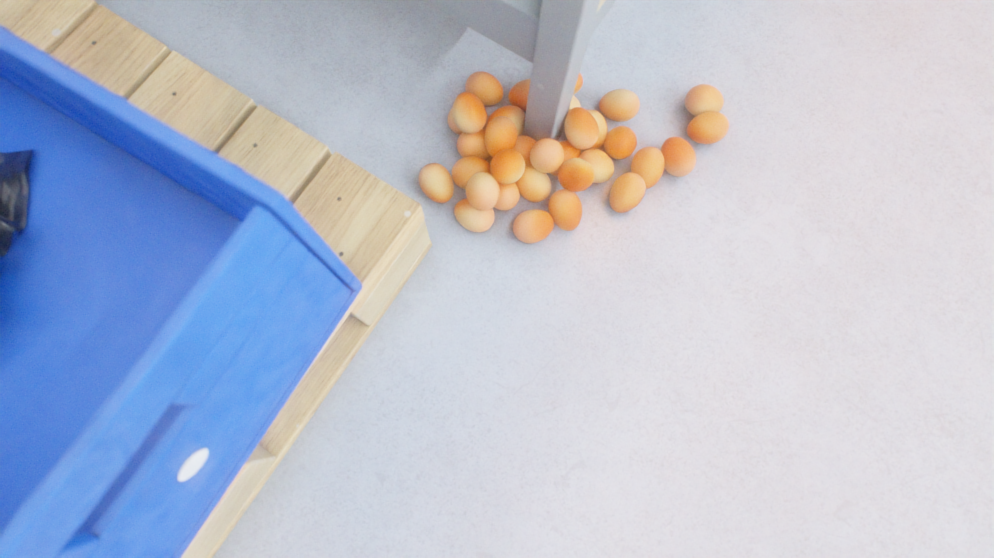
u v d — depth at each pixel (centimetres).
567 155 71.0
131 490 36.1
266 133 60.1
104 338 53.2
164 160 42.6
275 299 39.4
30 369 52.5
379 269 58.0
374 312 65.4
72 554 33.1
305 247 39.5
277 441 63.9
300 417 64.5
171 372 32.1
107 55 62.3
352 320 67.4
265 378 45.3
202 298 31.2
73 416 51.4
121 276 54.8
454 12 60.7
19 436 51.0
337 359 66.3
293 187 58.6
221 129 60.2
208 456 43.2
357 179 58.8
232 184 33.0
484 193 65.3
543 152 66.5
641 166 71.0
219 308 33.1
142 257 55.3
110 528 35.6
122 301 54.1
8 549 27.9
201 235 55.9
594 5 50.5
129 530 37.9
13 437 51.0
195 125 60.3
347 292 52.4
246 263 33.2
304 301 44.2
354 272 56.3
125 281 54.6
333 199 58.3
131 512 36.8
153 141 35.3
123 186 57.1
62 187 57.0
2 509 49.5
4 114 59.0
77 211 56.4
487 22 58.9
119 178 57.4
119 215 56.4
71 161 57.8
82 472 29.6
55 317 53.7
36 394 51.9
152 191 57.0
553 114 65.1
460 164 70.6
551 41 54.0
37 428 51.2
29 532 28.4
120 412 29.7
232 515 60.3
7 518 49.3
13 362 52.6
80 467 29.2
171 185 57.2
